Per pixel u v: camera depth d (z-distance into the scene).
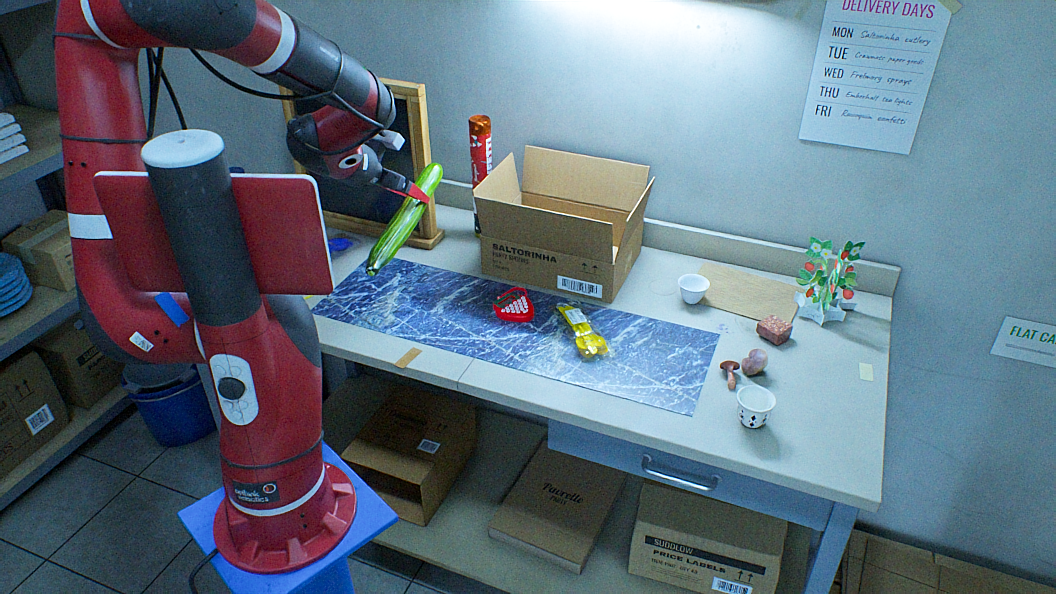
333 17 1.859
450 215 1.970
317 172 1.336
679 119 1.659
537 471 2.099
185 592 2.093
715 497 1.406
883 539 1.981
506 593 2.087
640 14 1.571
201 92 2.159
